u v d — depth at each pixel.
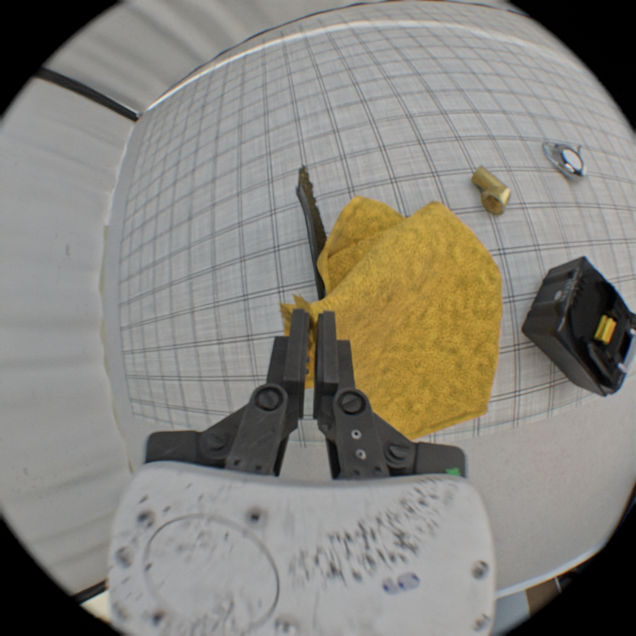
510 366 0.176
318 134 0.243
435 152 0.199
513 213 0.173
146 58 0.258
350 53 0.227
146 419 0.347
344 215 0.191
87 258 0.385
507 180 0.172
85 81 0.208
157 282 0.329
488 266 0.164
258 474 0.055
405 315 0.177
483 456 0.180
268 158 0.265
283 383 0.079
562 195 0.146
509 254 0.177
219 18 0.220
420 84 0.197
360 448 0.063
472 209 0.189
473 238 0.165
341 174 0.234
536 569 0.107
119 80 0.282
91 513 0.241
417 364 0.200
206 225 0.295
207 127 0.312
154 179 0.355
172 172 0.334
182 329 0.306
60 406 0.279
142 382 0.346
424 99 0.197
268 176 0.264
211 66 0.340
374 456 0.061
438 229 0.157
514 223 0.173
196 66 0.359
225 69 0.318
